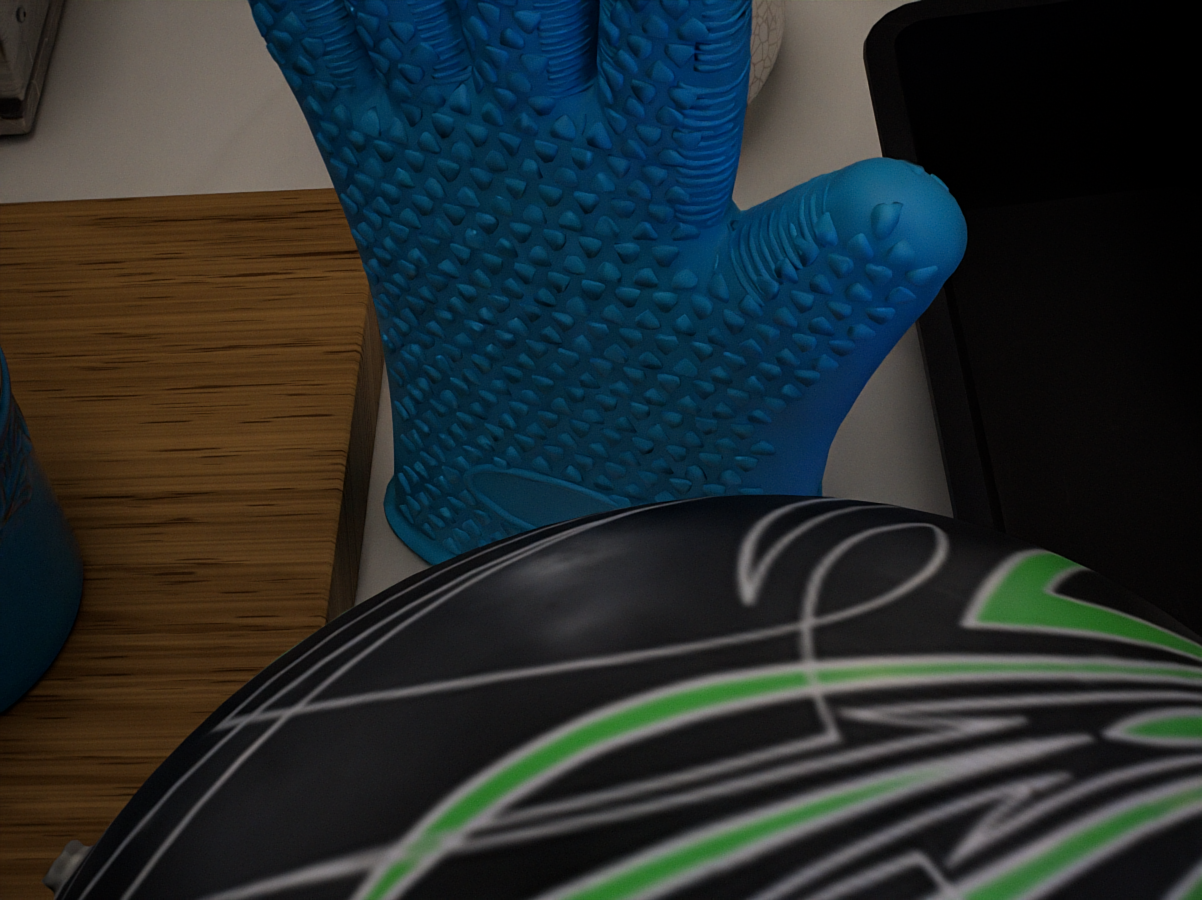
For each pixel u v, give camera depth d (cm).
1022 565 42.9
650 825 35.7
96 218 78.1
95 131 85.0
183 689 66.4
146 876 38.7
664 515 43.5
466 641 39.5
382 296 63.8
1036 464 71.8
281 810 37.7
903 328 56.5
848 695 37.8
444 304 62.0
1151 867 37.1
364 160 59.4
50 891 62.9
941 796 36.6
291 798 37.8
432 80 56.3
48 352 74.7
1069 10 73.5
